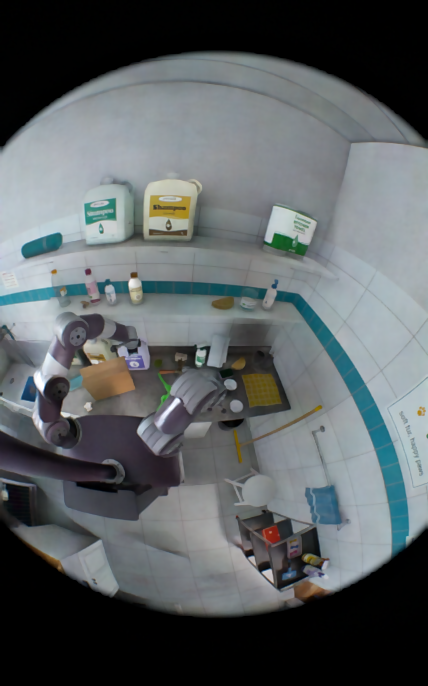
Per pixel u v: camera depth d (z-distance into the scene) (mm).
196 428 1107
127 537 557
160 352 1200
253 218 645
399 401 330
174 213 454
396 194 220
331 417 673
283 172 478
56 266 596
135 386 973
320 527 396
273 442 1191
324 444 670
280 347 1233
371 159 222
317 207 601
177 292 891
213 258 778
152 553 479
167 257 736
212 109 229
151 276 794
